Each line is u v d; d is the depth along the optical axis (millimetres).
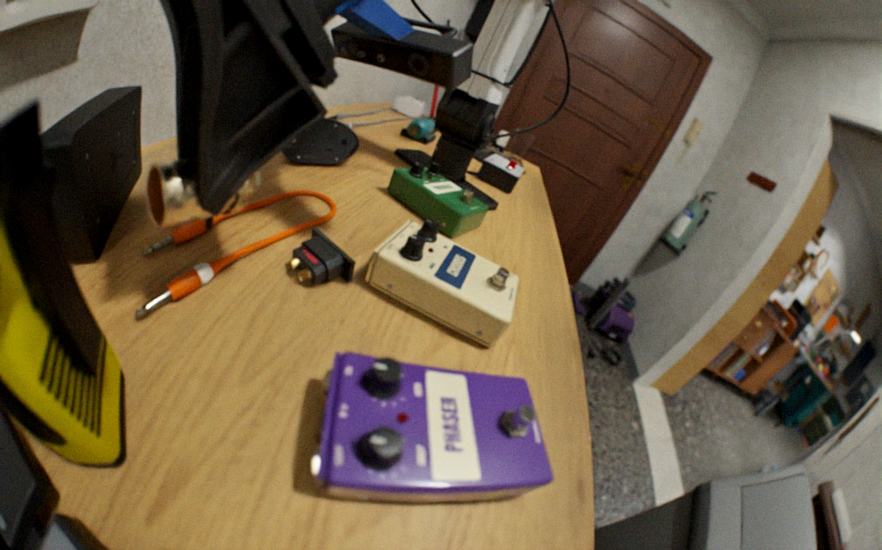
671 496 988
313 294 202
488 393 152
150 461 70
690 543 296
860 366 1534
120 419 67
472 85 365
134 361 99
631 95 1577
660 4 1172
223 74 84
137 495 53
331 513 100
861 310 1433
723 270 1274
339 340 182
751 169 1192
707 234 1502
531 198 627
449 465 112
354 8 128
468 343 226
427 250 238
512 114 1841
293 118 131
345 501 108
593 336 1905
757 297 1195
